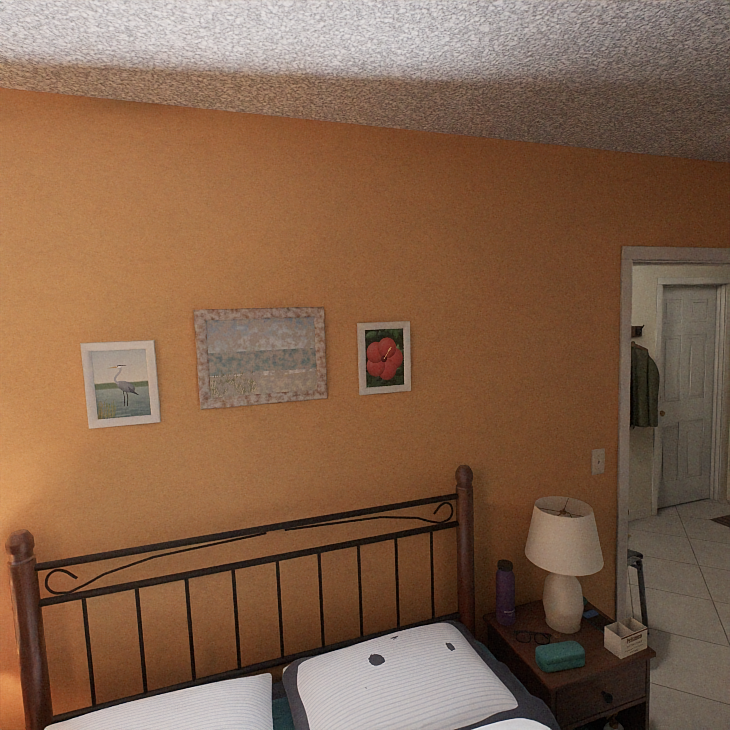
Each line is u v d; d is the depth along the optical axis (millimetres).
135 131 1363
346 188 1574
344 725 1162
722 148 1931
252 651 1598
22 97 1271
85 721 1203
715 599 2872
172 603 1502
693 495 4331
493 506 1864
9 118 1266
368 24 1043
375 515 1704
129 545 1447
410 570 1768
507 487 1878
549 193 1830
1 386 1309
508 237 1788
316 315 1551
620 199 1943
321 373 1576
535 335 1862
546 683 1495
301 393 1561
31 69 1173
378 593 1733
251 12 989
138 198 1379
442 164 1677
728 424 4304
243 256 1486
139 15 986
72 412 1369
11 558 1264
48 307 1329
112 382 1386
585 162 1872
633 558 2461
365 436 1667
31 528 1360
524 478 1901
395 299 1661
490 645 1837
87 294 1357
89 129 1326
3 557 1343
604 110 1529
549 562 1656
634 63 1246
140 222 1386
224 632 1563
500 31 1086
